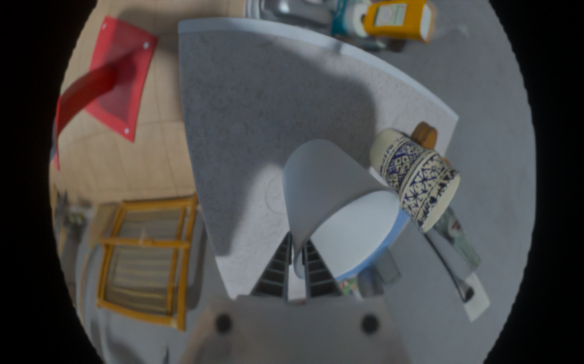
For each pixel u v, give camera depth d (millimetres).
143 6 322
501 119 157
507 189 152
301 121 168
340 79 155
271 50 124
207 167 161
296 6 405
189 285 613
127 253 582
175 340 410
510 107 111
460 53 246
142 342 321
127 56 399
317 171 137
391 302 551
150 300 482
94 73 244
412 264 477
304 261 113
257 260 279
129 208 706
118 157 607
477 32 150
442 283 342
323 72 147
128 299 420
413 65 435
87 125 400
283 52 128
